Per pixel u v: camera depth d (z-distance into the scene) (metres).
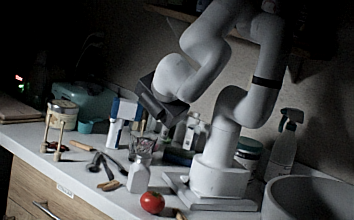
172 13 1.662
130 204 1.270
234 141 1.379
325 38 1.518
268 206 1.115
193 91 1.240
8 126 1.588
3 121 1.595
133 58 1.971
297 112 1.493
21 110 1.684
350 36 1.471
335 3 1.492
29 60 2.069
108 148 1.617
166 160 1.624
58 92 1.796
